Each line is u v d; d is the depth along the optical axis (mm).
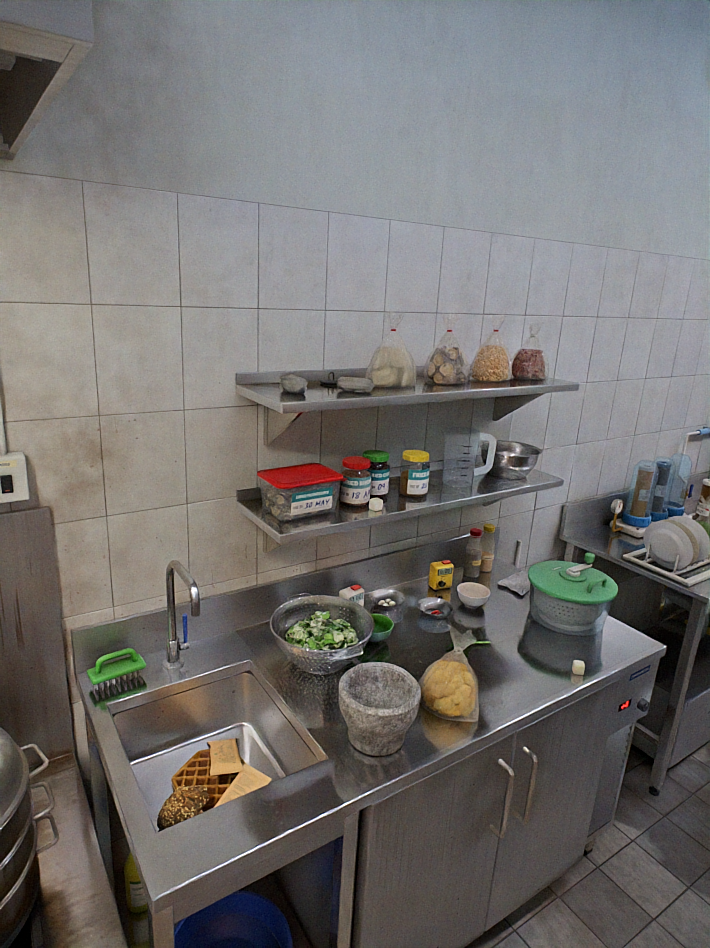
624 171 2142
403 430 1908
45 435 1343
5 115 1065
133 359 1402
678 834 2149
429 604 1907
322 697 1471
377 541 1976
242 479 1642
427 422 1955
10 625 1393
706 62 2224
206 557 1647
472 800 1428
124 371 1398
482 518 2233
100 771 1571
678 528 2163
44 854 1287
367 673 1384
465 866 1493
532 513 2391
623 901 1899
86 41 553
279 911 1525
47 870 1253
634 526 2569
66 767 1516
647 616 3173
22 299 1248
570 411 2346
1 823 1022
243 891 1570
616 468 2631
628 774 2407
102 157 1258
